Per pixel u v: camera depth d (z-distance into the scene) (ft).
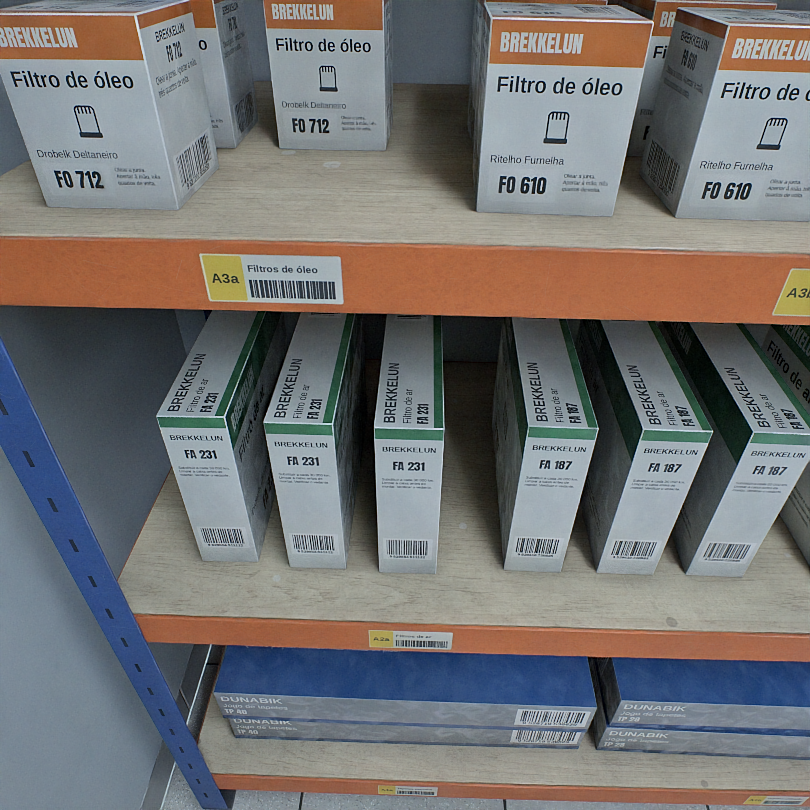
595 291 1.151
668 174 1.260
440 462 1.705
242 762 2.696
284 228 1.155
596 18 1.030
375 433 1.644
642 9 1.429
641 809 2.910
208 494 1.846
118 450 2.404
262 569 2.028
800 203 1.197
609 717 2.621
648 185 1.378
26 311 1.818
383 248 1.110
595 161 1.157
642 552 1.957
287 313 2.910
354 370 2.125
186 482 1.815
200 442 1.715
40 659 1.926
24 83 1.085
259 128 1.719
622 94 1.083
